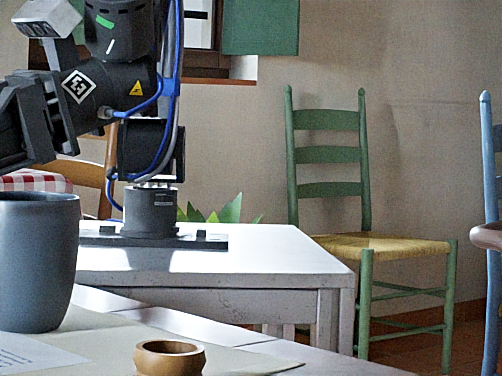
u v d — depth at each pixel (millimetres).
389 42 4323
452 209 4663
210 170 3753
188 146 3681
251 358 835
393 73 4352
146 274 1162
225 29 3830
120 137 1320
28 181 2314
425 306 4588
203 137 3722
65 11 948
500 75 4834
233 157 3819
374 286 4362
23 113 935
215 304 1176
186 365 709
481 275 4840
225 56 3883
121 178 1341
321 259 1284
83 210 3416
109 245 1329
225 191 3805
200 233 1360
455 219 4682
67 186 2372
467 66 4669
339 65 4143
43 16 948
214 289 1176
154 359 707
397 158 4403
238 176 3841
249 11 3760
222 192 3796
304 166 4056
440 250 3806
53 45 982
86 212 3424
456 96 4631
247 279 1177
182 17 1291
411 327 3980
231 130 3804
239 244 1384
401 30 4367
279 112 3951
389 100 4347
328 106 4118
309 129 3980
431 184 4558
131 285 1162
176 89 1303
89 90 984
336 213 4188
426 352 4221
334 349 1202
